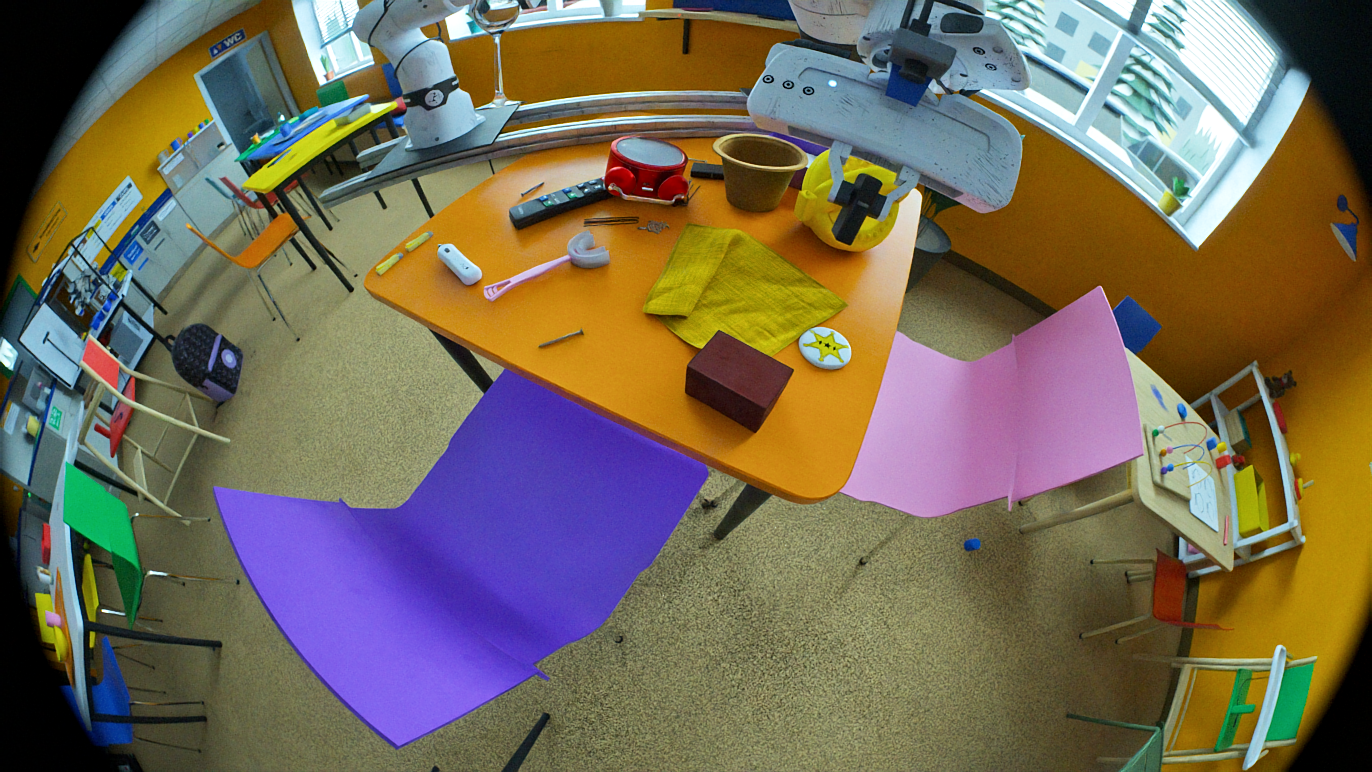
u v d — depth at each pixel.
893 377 0.750
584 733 0.727
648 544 0.570
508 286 0.406
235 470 0.923
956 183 0.203
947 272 1.604
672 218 0.494
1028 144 0.950
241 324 1.292
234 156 1.565
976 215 1.360
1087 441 0.370
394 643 0.250
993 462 0.548
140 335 0.918
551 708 0.753
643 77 1.436
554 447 0.640
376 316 1.314
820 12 0.198
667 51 1.268
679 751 0.719
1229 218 0.461
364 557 0.347
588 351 0.383
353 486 0.980
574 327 0.397
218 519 0.808
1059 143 0.859
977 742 0.685
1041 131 0.869
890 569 0.974
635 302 0.416
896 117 0.196
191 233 1.525
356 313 1.322
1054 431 0.443
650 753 0.712
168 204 1.048
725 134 0.637
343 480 0.984
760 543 1.004
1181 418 0.681
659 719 0.763
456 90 0.505
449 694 0.227
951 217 1.441
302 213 1.828
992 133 0.177
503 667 0.318
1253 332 0.619
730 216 0.503
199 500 0.816
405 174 0.559
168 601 0.521
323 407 1.101
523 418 0.657
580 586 0.535
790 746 0.730
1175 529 0.514
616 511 0.595
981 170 0.193
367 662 0.200
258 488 0.912
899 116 0.195
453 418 1.122
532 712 0.740
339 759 0.510
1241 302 0.616
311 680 0.636
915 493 0.627
